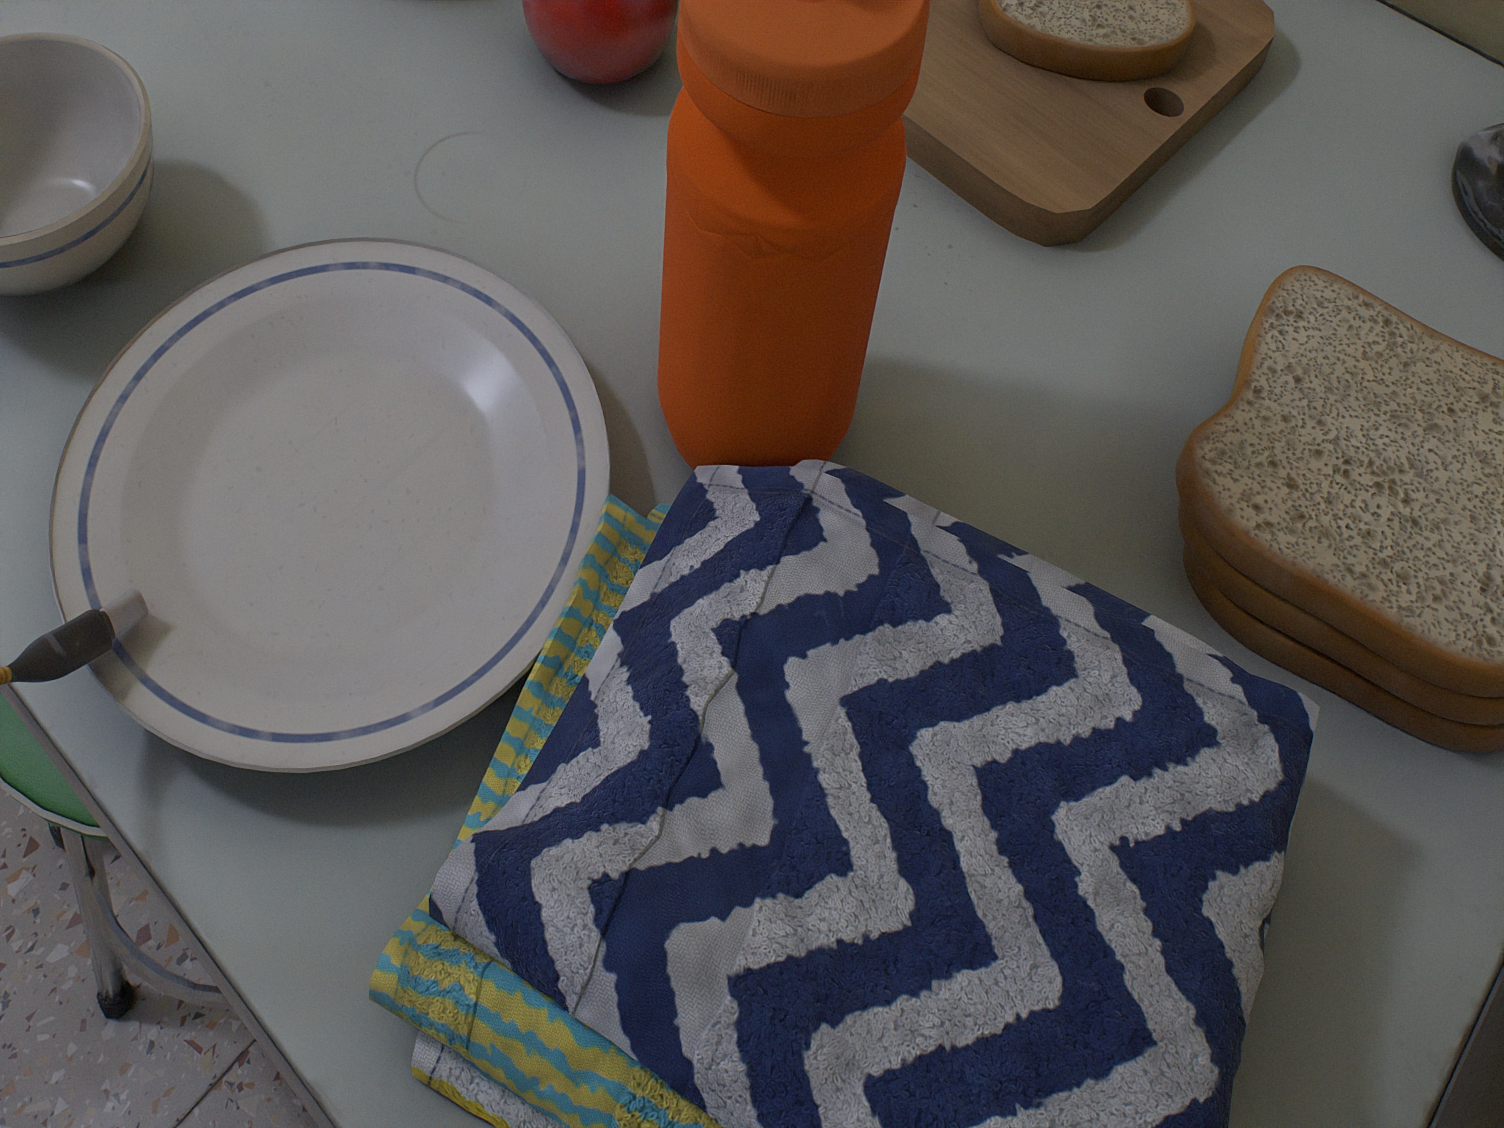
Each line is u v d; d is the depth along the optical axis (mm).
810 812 378
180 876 418
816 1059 342
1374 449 458
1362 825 431
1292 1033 397
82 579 452
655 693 401
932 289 550
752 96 373
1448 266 558
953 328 539
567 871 365
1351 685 448
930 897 366
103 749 440
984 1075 343
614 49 584
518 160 588
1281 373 476
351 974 402
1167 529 489
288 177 580
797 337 430
